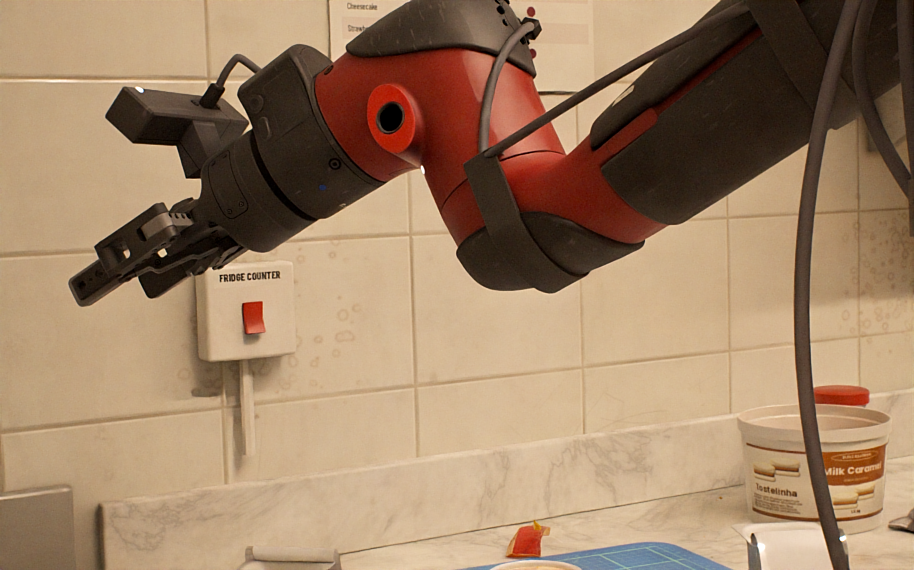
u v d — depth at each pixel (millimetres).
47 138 1199
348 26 1326
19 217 1191
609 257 797
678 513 1455
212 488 1273
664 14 1511
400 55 850
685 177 739
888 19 662
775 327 1611
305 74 894
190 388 1273
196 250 937
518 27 867
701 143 724
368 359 1359
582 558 1288
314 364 1331
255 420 1305
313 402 1333
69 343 1217
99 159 1222
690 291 1548
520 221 786
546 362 1460
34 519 1187
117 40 1224
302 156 885
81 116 1212
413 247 1377
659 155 735
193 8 1256
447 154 828
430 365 1393
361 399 1358
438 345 1396
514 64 848
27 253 1196
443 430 1404
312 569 1136
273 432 1315
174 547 1252
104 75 1220
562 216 777
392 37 852
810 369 516
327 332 1336
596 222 772
